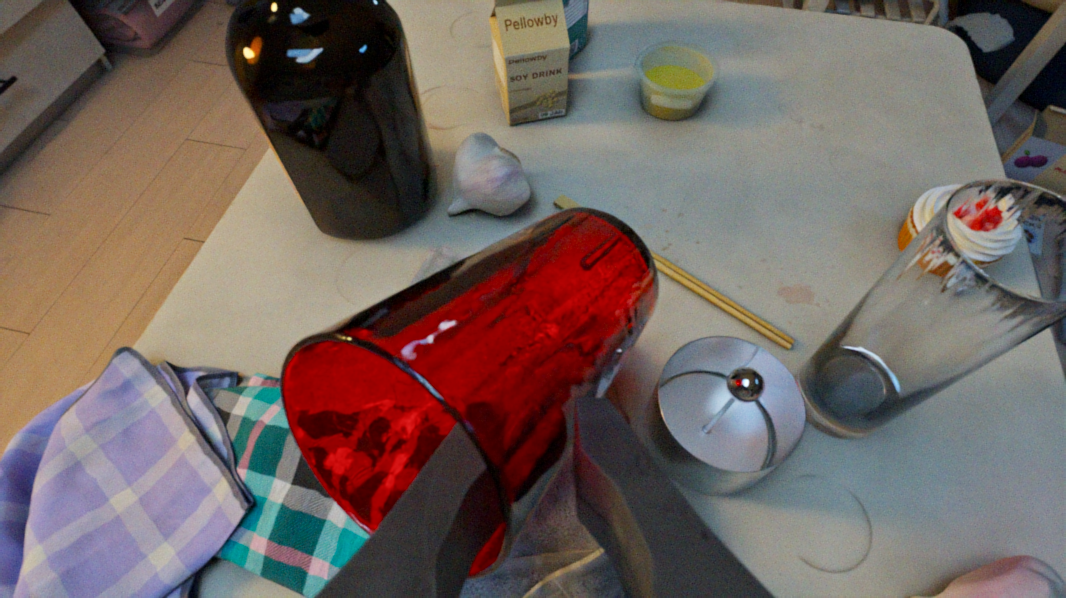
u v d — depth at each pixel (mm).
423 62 541
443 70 535
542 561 284
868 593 299
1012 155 1395
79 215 1383
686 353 334
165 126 1553
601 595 264
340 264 414
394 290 402
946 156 472
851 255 417
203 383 349
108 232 1354
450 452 134
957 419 350
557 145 480
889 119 496
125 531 300
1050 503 323
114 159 1486
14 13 1351
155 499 310
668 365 327
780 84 522
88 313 1233
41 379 1150
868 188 453
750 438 342
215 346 379
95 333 1207
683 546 112
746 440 341
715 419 326
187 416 330
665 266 406
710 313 391
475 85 523
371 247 423
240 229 432
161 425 334
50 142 1521
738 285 403
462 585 130
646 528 116
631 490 124
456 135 487
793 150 476
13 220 1375
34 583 274
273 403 323
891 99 510
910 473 332
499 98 513
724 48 552
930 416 351
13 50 1398
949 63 538
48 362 1170
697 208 442
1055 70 1480
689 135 486
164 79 1662
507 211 422
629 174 462
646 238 426
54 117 1565
